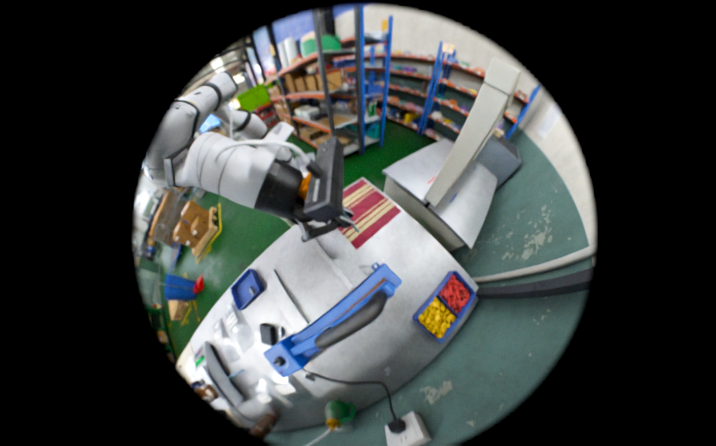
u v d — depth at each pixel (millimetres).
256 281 331
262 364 230
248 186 99
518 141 752
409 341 291
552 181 163
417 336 296
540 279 133
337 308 294
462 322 299
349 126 1893
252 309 312
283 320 310
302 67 846
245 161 88
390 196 722
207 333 222
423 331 301
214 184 75
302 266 331
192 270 1035
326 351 280
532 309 112
